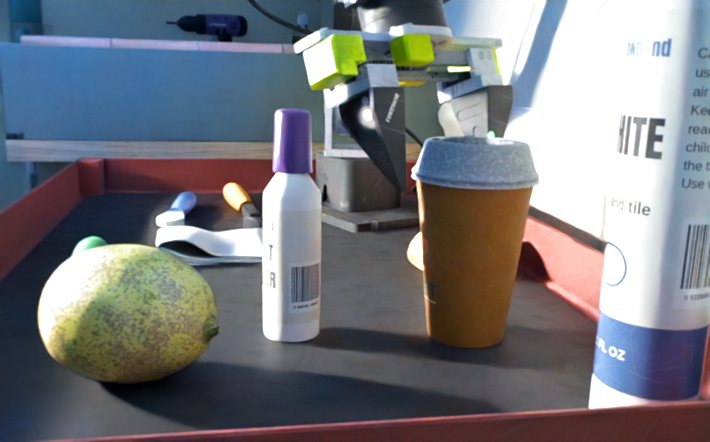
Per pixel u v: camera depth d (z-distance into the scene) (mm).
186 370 410
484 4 924
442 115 1038
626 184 331
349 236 739
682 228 320
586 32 666
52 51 949
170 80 983
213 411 363
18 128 963
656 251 325
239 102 1006
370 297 547
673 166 315
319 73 417
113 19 2353
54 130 972
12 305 507
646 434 285
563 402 384
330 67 409
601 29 639
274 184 441
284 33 2458
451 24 1059
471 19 974
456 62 482
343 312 513
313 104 1025
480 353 446
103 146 987
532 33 782
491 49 501
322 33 412
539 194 761
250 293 548
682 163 314
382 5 451
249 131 1017
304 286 449
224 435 254
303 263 445
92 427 344
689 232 320
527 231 642
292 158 435
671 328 330
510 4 841
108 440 247
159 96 985
